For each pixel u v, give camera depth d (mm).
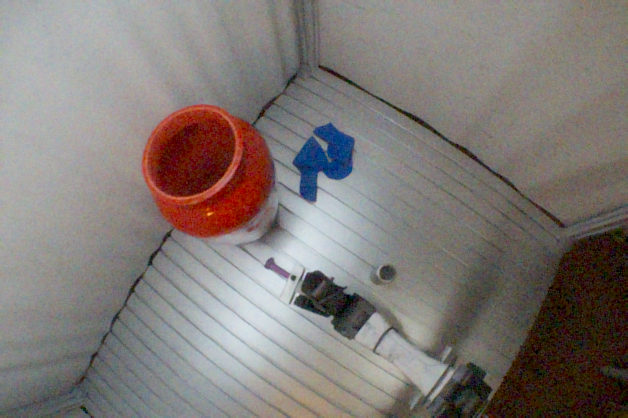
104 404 758
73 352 674
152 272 846
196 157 707
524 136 698
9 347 442
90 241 587
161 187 508
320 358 800
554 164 699
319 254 869
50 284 516
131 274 798
